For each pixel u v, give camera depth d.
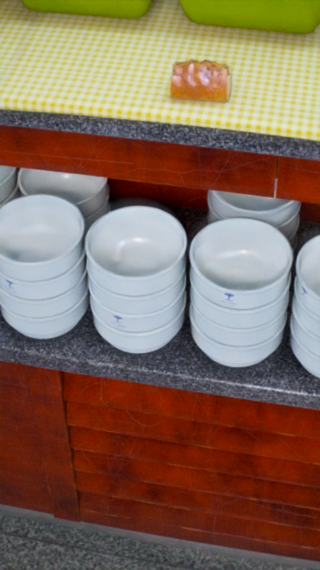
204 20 1.109
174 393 1.388
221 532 1.592
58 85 1.040
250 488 1.495
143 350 1.302
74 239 1.299
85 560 1.649
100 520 1.644
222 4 1.080
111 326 1.275
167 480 1.518
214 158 1.068
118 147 1.086
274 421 1.368
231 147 1.015
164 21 1.128
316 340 1.212
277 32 1.107
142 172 1.103
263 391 1.280
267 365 1.302
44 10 1.144
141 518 1.613
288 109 1.000
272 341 1.261
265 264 1.271
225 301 1.194
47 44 1.100
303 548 1.575
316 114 0.993
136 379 1.318
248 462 1.454
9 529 1.693
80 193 1.440
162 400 1.393
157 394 1.393
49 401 1.435
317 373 1.251
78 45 1.096
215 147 1.021
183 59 1.070
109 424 1.450
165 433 1.436
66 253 1.229
